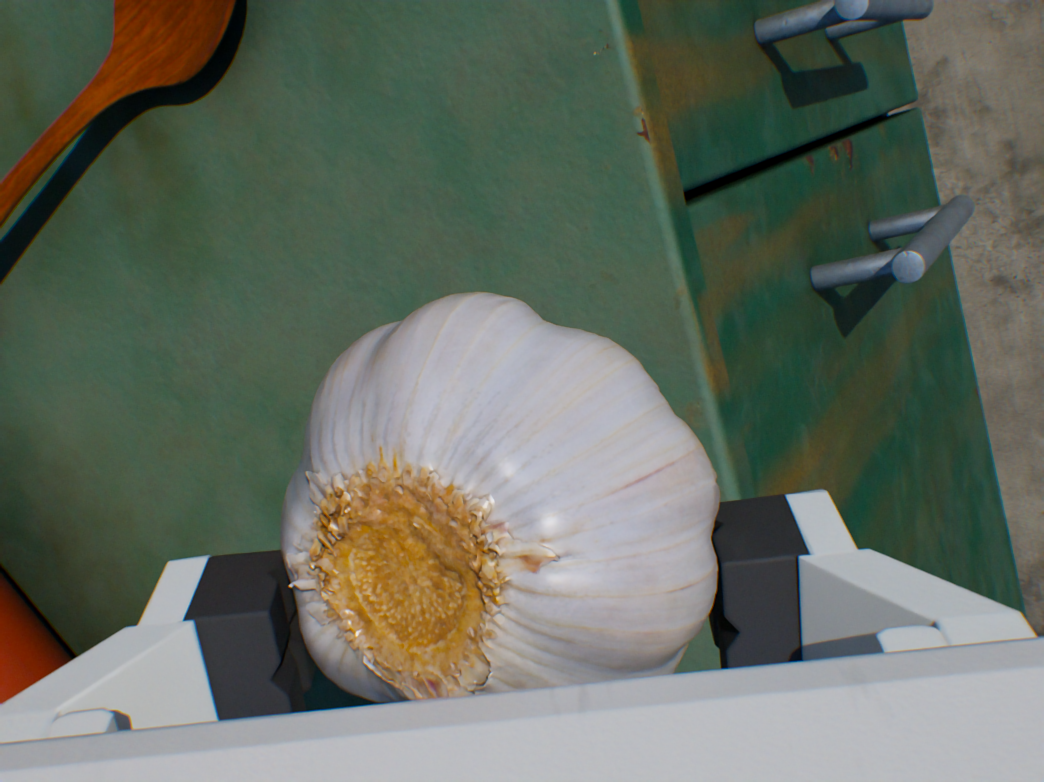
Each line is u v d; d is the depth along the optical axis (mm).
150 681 138
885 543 540
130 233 409
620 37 333
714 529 151
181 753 106
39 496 455
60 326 431
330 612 138
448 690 133
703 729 101
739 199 432
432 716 107
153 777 103
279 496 413
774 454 421
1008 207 1260
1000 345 1296
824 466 474
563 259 354
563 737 102
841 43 625
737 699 104
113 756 107
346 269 382
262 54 374
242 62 377
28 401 445
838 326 527
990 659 105
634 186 341
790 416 445
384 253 375
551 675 131
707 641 366
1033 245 1260
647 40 376
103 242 415
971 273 1289
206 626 144
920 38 1252
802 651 145
